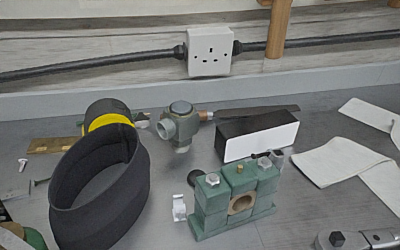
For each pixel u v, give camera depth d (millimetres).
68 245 375
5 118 612
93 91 609
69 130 598
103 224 380
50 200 357
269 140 545
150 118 600
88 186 496
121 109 530
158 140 581
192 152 559
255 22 614
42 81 611
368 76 720
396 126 599
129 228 436
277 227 447
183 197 482
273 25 541
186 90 648
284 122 538
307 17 629
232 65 669
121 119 525
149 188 490
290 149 571
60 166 403
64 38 567
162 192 489
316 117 646
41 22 541
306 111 661
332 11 632
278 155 524
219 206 392
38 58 582
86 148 459
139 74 640
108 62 587
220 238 431
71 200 465
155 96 643
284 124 534
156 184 501
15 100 591
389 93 718
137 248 418
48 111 619
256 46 627
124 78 639
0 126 604
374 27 679
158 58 600
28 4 503
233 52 613
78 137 576
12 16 510
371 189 504
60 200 434
